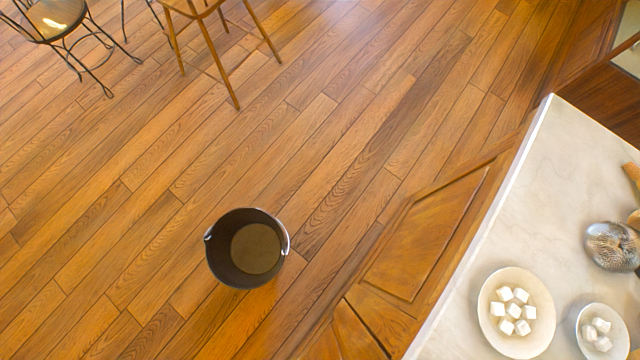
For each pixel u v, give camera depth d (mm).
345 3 1810
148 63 1617
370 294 777
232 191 1346
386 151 1431
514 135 581
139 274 1198
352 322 735
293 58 1633
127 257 1223
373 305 684
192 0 1040
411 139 1457
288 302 1175
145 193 1333
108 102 1517
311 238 1274
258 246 1251
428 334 347
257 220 1252
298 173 1383
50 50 1660
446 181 874
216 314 1150
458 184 745
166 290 1178
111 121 1474
